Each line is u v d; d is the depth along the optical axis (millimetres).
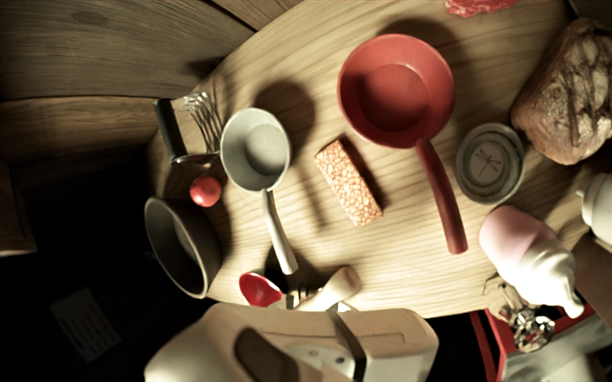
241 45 269
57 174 325
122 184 772
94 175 484
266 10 208
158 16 148
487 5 96
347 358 91
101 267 1476
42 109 143
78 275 1223
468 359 842
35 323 632
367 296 279
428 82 166
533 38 82
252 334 58
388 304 264
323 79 229
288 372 51
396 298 255
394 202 228
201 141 367
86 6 80
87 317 1132
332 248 288
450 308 214
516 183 131
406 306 250
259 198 330
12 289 550
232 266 426
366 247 261
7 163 144
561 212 108
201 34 213
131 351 1366
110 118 286
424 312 236
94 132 291
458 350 882
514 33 95
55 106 160
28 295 681
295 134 269
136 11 125
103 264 1507
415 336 99
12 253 115
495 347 712
